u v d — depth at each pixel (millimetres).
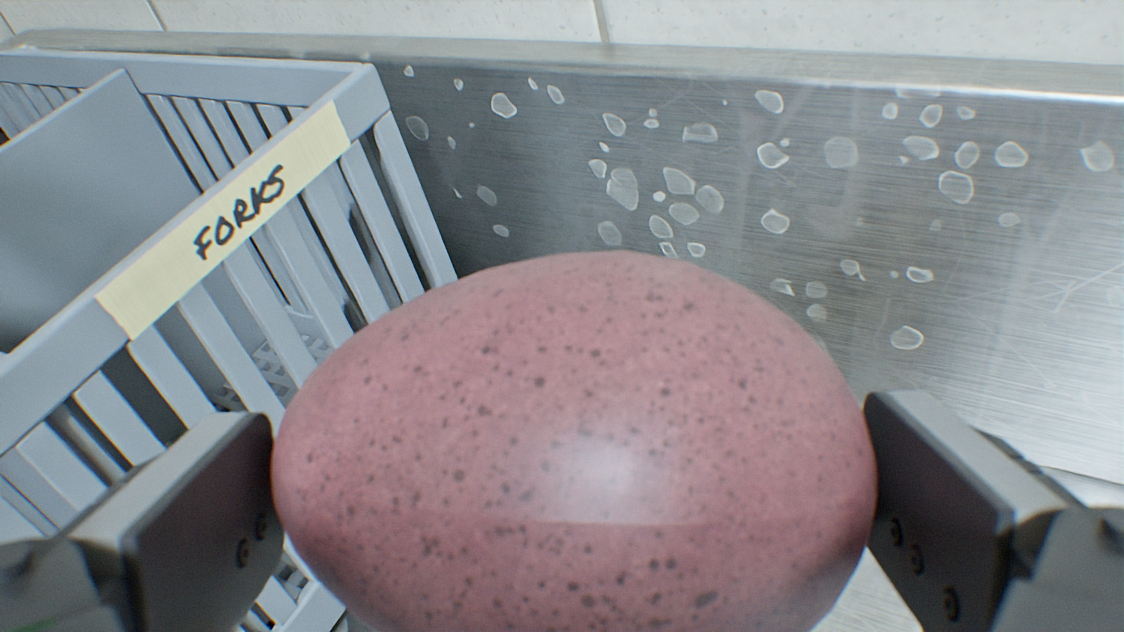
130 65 268
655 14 222
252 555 106
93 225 271
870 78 188
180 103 270
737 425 88
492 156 264
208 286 313
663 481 85
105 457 177
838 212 215
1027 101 173
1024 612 52
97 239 273
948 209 199
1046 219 188
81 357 164
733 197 228
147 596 80
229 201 187
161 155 287
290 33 298
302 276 210
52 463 164
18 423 156
